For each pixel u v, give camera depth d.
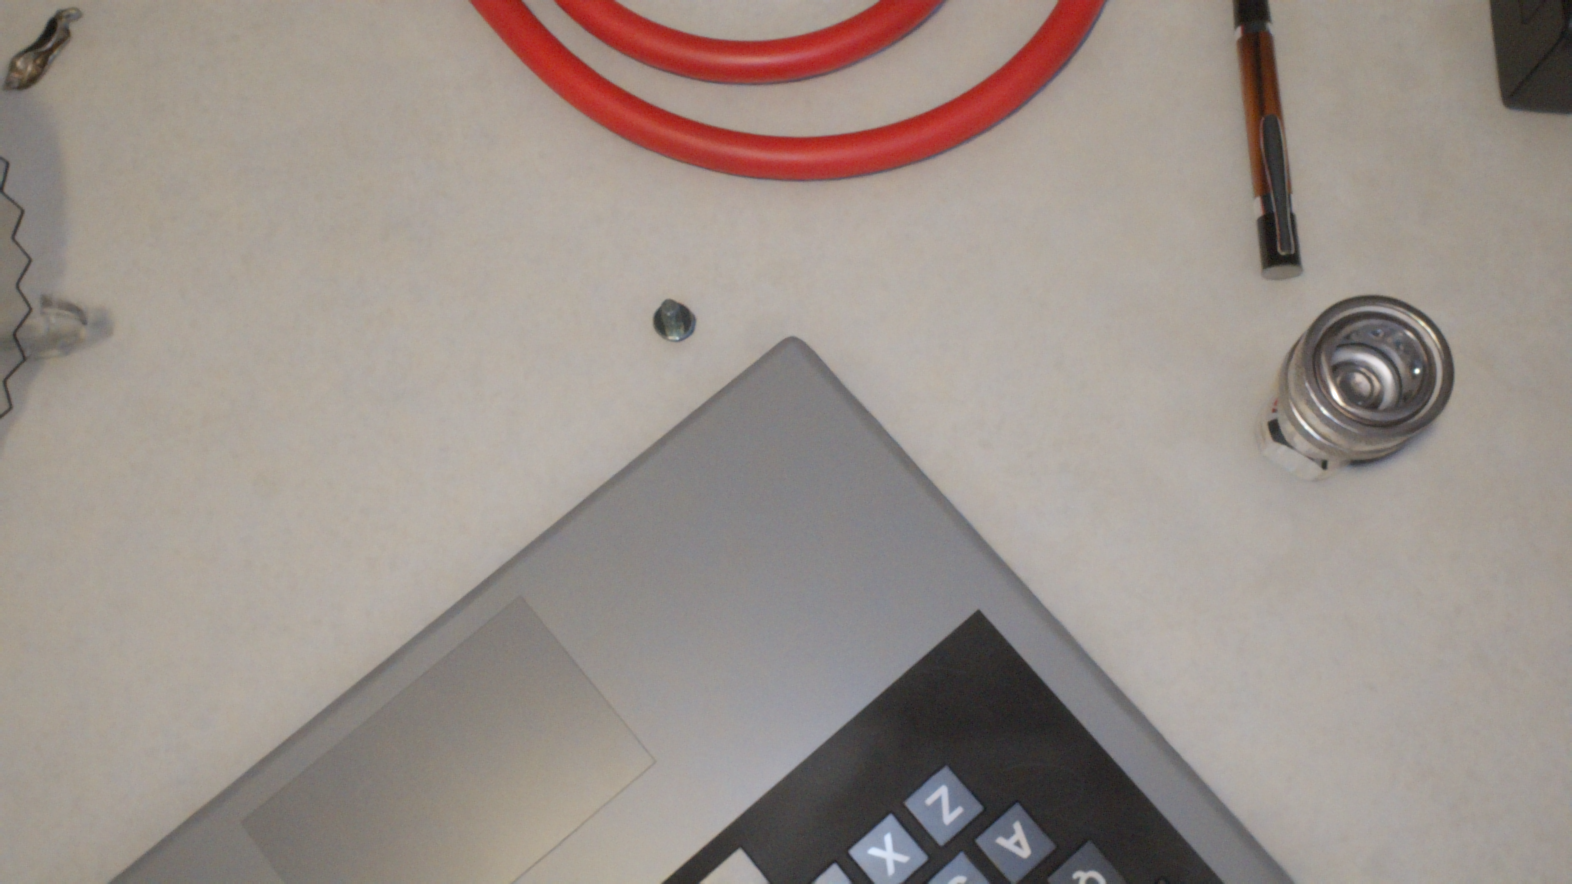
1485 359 0.515
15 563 0.504
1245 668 0.490
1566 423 0.509
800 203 0.533
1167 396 0.513
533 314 0.524
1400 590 0.495
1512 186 0.531
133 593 0.501
